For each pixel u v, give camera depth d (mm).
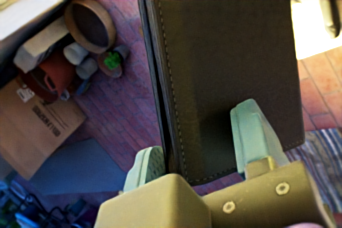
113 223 99
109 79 2272
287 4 186
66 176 3936
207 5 158
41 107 2508
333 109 1548
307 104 1604
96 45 2094
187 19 153
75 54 2222
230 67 168
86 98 2583
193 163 163
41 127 2489
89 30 2047
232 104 170
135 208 98
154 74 161
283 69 188
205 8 157
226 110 168
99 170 3351
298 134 198
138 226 92
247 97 175
